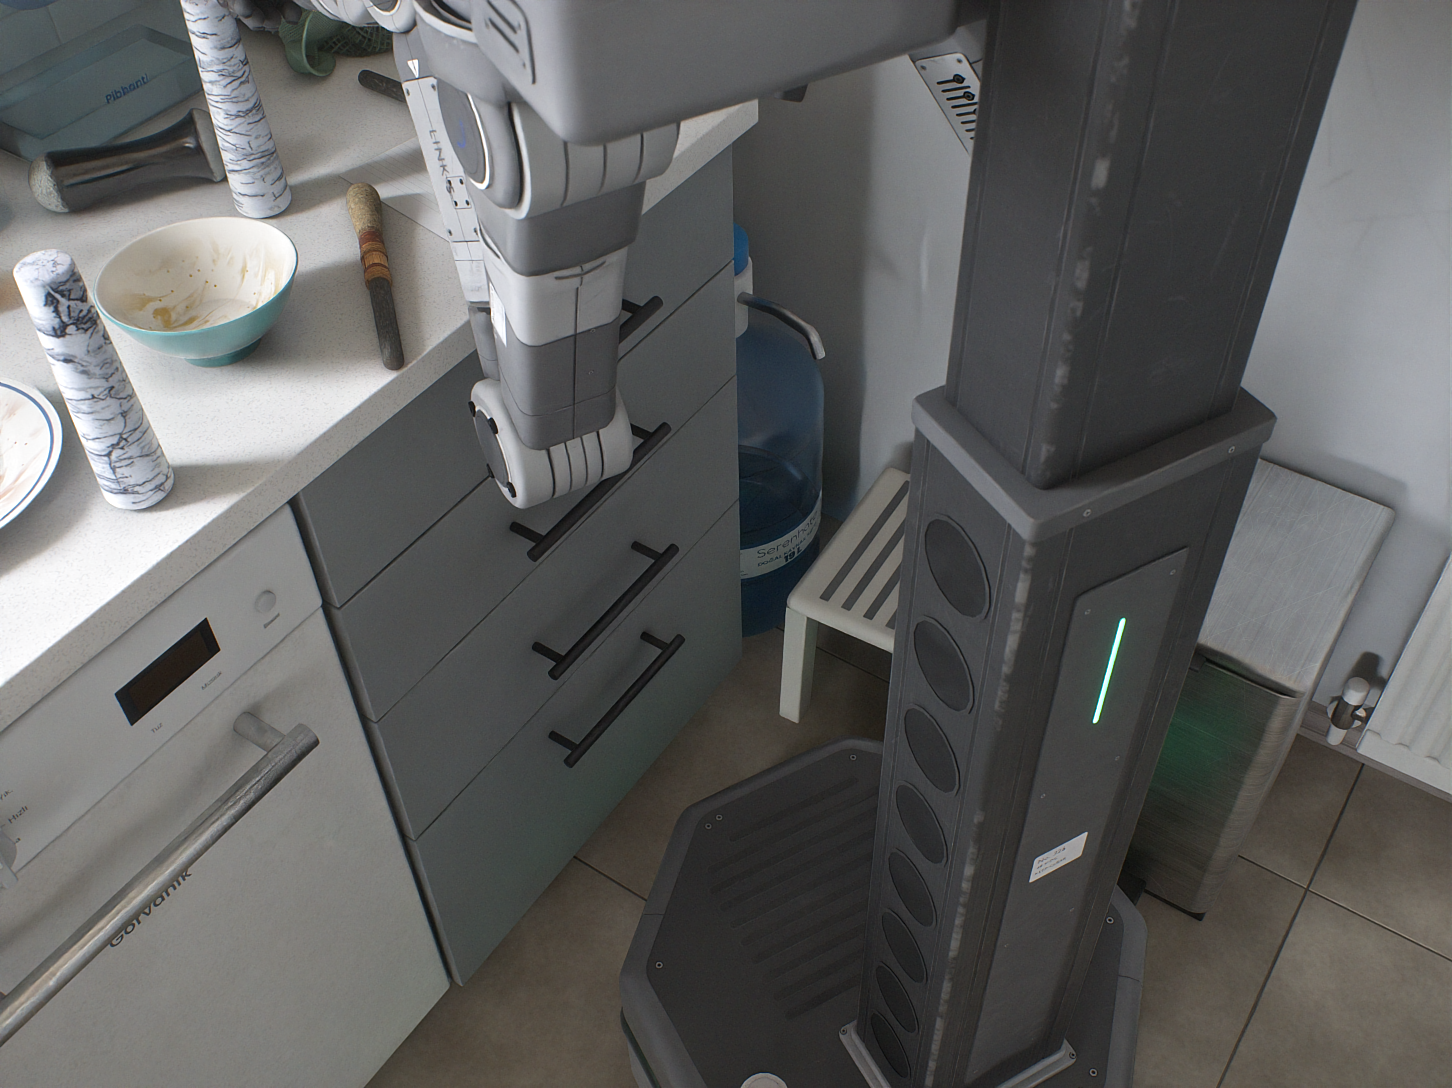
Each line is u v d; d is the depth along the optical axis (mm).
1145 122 597
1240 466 788
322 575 1090
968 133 986
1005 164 659
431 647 1242
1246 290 710
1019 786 915
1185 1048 1604
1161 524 787
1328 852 1771
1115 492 738
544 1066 1604
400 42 865
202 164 1172
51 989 931
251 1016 1251
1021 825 956
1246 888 1740
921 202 1721
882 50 608
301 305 1086
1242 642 1415
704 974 1407
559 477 960
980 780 894
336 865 1269
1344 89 1355
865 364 1944
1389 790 1832
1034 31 606
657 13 543
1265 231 686
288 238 1037
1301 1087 1571
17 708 856
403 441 1096
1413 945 1684
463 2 643
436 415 1118
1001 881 1001
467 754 1368
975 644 831
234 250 1065
